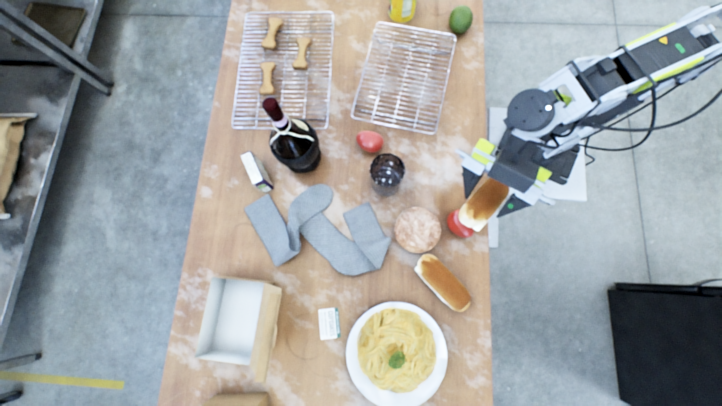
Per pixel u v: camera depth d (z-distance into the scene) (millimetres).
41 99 1639
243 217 766
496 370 1484
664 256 1568
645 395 1300
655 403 1253
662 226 1601
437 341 671
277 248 735
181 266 1649
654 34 472
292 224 721
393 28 834
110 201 1744
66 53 1615
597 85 464
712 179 1644
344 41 866
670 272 1551
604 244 1592
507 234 1622
